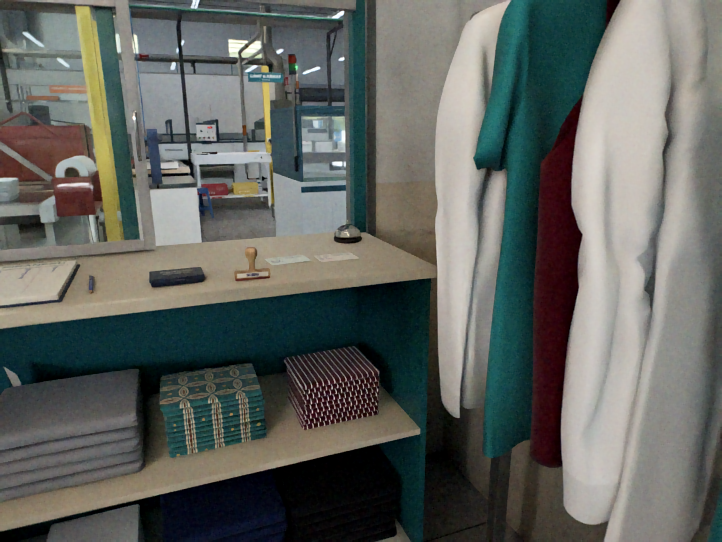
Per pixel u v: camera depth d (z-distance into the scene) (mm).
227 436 1331
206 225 7267
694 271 549
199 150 10450
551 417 682
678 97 502
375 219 1773
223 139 13149
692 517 666
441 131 790
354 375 1420
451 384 876
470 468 1950
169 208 4889
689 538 690
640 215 509
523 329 760
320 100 25508
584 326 554
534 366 697
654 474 624
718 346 646
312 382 1379
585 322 551
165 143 10194
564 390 612
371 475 1549
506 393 784
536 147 686
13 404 1227
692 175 513
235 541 1364
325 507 1440
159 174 4804
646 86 483
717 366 649
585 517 627
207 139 10387
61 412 1189
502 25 659
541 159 703
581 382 576
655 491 633
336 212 3679
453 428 2040
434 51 1710
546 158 623
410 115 1735
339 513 1466
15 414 1184
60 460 1150
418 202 1826
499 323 747
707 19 510
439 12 1683
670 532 652
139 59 12711
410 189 1803
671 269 539
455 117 758
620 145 512
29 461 1132
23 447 1124
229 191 8957
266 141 9074
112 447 1184
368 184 1732
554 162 618
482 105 738
